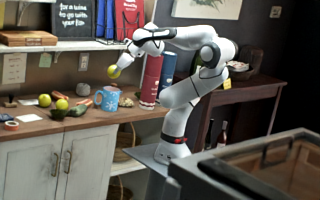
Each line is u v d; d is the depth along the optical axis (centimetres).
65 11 300.9
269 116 440.8
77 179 297.9
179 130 269.2
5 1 280.6
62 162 286.0
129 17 329.6
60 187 291.2
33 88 312.5
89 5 312.5
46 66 313.3
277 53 492.7
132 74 366.9
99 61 341.6
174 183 123.6
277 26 477.1
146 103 323.2
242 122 490.2
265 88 418.4
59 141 279.5
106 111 308.1
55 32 297.6
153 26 275.2
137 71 369.4
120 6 324.0
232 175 117.9
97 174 308.1
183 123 269.2
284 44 496.1
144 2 352.0
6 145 256.5
